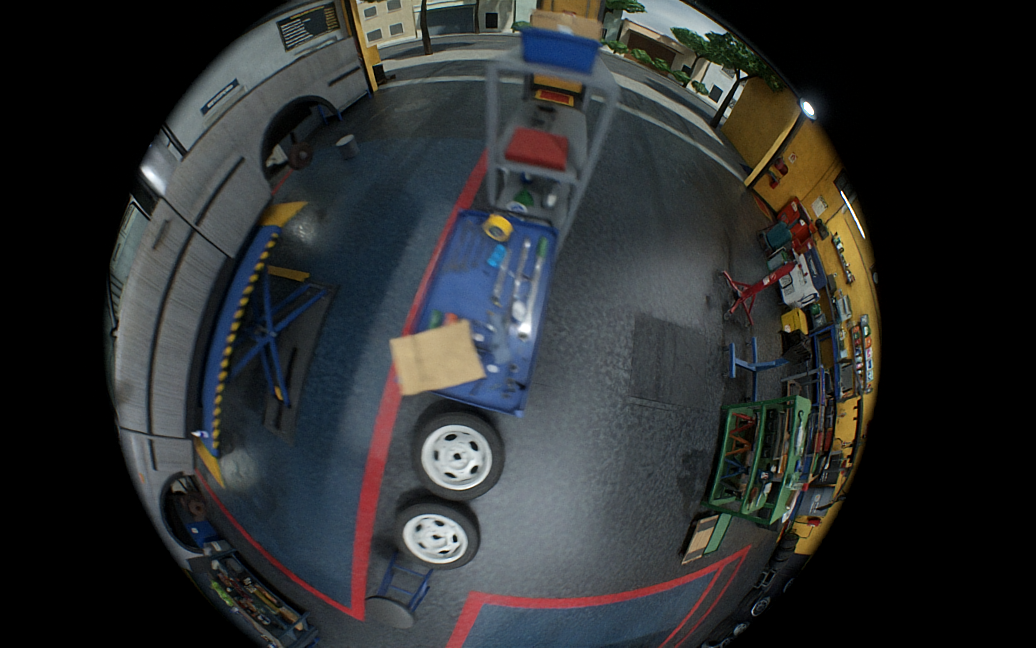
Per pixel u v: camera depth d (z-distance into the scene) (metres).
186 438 0.471
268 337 1.238
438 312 0.893
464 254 0.997
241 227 0.803
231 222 0.712
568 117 1.048
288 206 1.146
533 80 2.949
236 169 0.574
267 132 0.634
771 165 1.687
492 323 0.888
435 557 1.168
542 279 0.966
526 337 0.880
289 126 0.891
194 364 0.619
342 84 0.914
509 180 1.444
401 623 0.632
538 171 0.870
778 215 2.495
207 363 0.758
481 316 0.921
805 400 0.660
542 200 1.334
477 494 1.289
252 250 0.960
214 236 0.621
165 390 0.356
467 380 0.845
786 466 0.556
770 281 1.236
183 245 0.409
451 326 0.872
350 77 0.925
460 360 0.851
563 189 1.430
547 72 0.440
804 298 1.334
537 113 1.024
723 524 1.105
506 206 1.372
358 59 0.839
